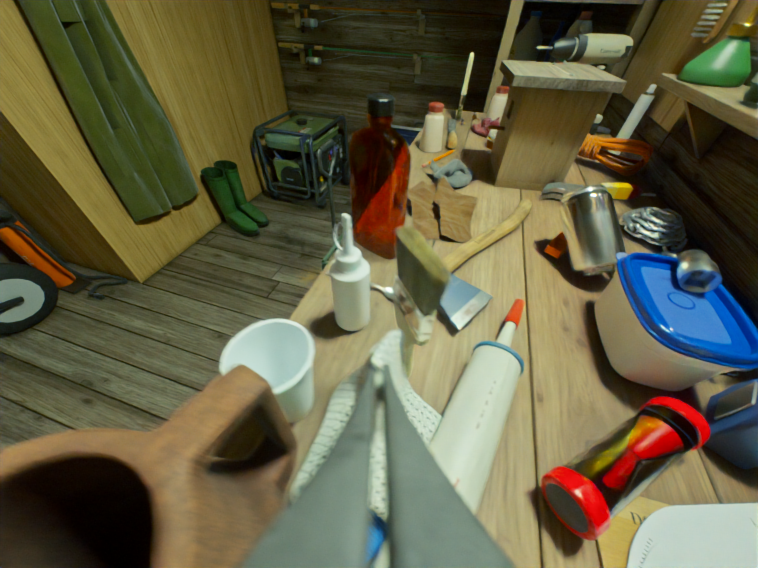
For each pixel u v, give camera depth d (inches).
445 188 23.28
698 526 8.53
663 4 30.70
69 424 43.48
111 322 57.00
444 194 22.86
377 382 5.74
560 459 10.19
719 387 12.31
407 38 76.32
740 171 18.20
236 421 4.69
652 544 8.31
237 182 74.98
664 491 9.60
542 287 16.39
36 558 4.99
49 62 41.89
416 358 12.92
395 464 3.40
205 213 76.79
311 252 74.24
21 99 41.60
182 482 3.89
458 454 8.47
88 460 4.23
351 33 79.31
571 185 23.34
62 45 41.12
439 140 29.97
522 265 17.73
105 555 6.50
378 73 83.78
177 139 62.69
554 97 20.13
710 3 23.56
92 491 5.18
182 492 3.80
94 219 53.49
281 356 10.82
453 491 3.06
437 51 76.43
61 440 4.13
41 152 44.82
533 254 18.54
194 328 56.52
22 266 52.14
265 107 88.57
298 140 77.49
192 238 74.79
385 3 72.94
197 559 3.48
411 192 23.87
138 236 61.75
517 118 21.38
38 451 4.01
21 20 39.90
